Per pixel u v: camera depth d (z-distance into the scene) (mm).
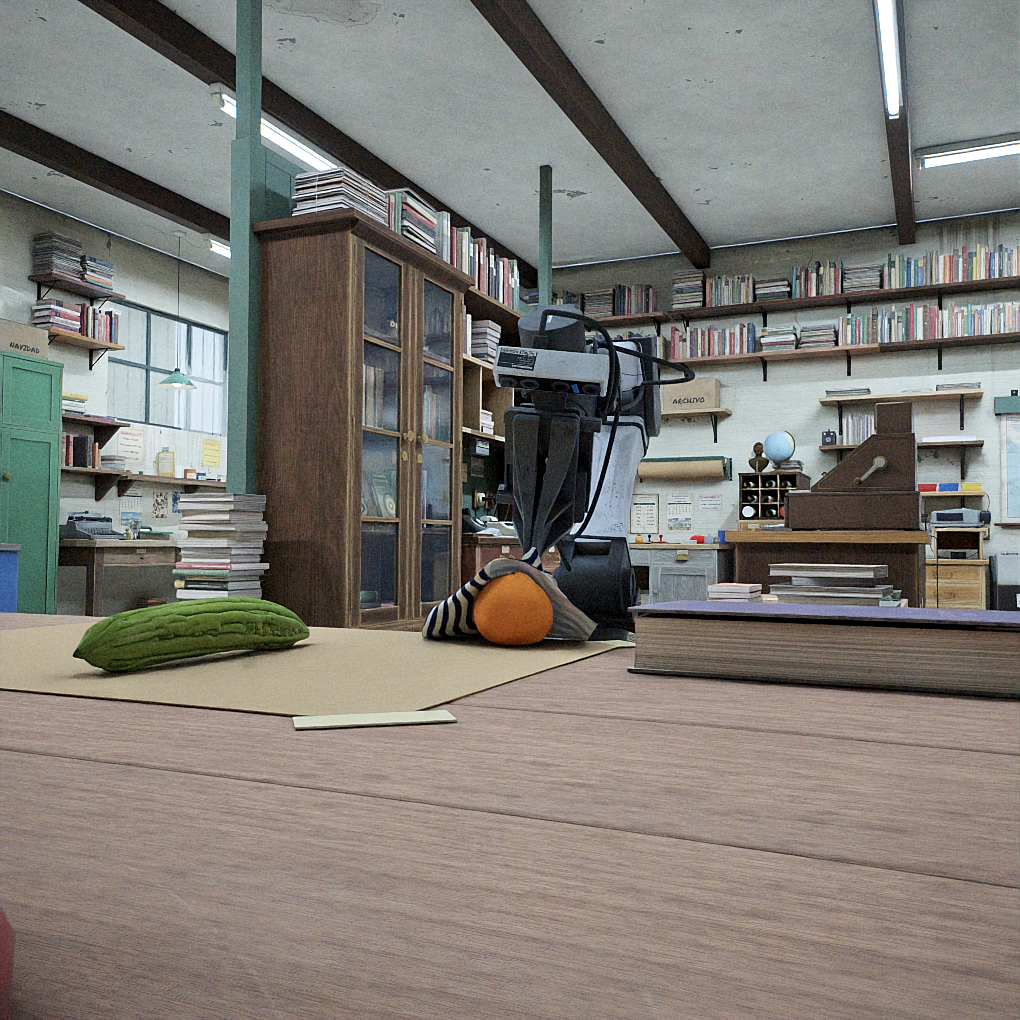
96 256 6967
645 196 5837
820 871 221
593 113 4826
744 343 6995
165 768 319
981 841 246
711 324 7307
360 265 3145
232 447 3200
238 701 441
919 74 4667
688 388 7119
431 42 4377
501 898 202
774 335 6920
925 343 6484
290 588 3144
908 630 499
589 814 265
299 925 187
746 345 6991
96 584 6120
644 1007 156
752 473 6530
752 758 337
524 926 187
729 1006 156
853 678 509
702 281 7182
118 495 7107
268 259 3232
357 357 3123
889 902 203
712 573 6630
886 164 5743
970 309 6398
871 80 4721
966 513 6030
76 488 6779
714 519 7239
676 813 267
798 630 522
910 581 2975
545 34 4234
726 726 396
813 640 520
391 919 190
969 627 508
